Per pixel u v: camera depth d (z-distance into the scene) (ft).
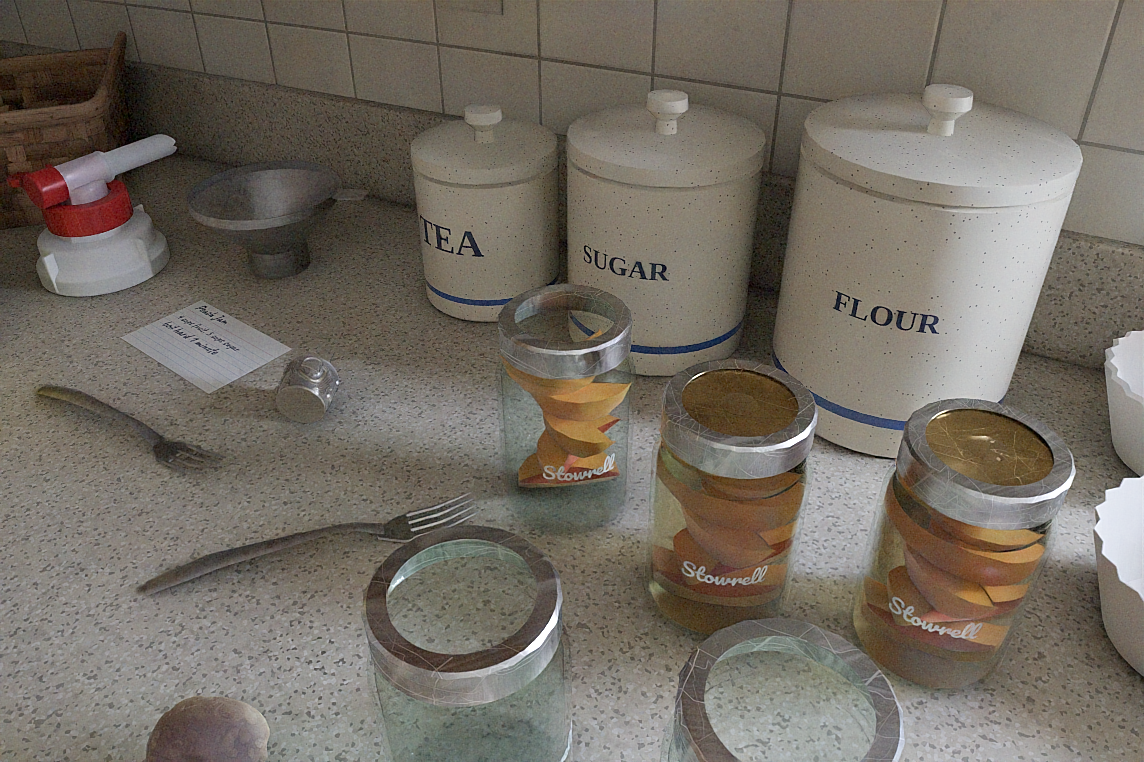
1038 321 2.196
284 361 2.247
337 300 2.496
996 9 1.931
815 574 1.653
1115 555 1.574
